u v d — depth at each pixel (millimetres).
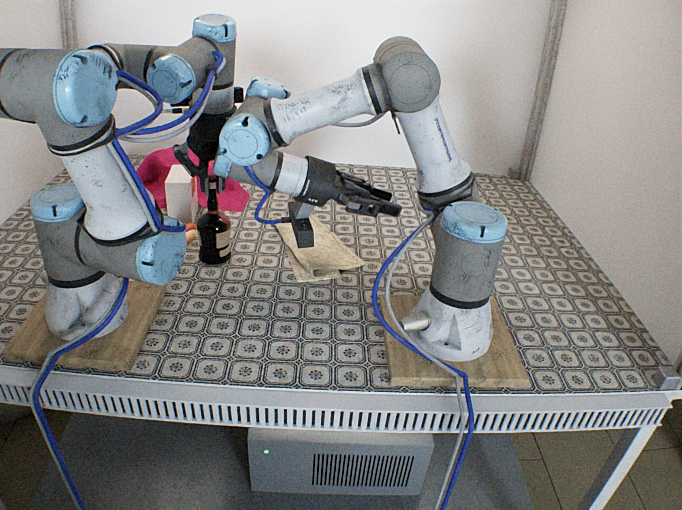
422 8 1206
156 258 611
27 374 661
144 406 660
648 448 1649
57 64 422
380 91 590
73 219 628
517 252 1051
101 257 620
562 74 1205
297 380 697
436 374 699
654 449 1646
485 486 1266
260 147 615
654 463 1589
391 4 1202
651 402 689
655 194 830
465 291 684
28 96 433
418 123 701
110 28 1215
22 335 700
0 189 1002
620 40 928
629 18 887
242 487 1227
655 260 826
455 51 1262
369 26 1231
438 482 1274
